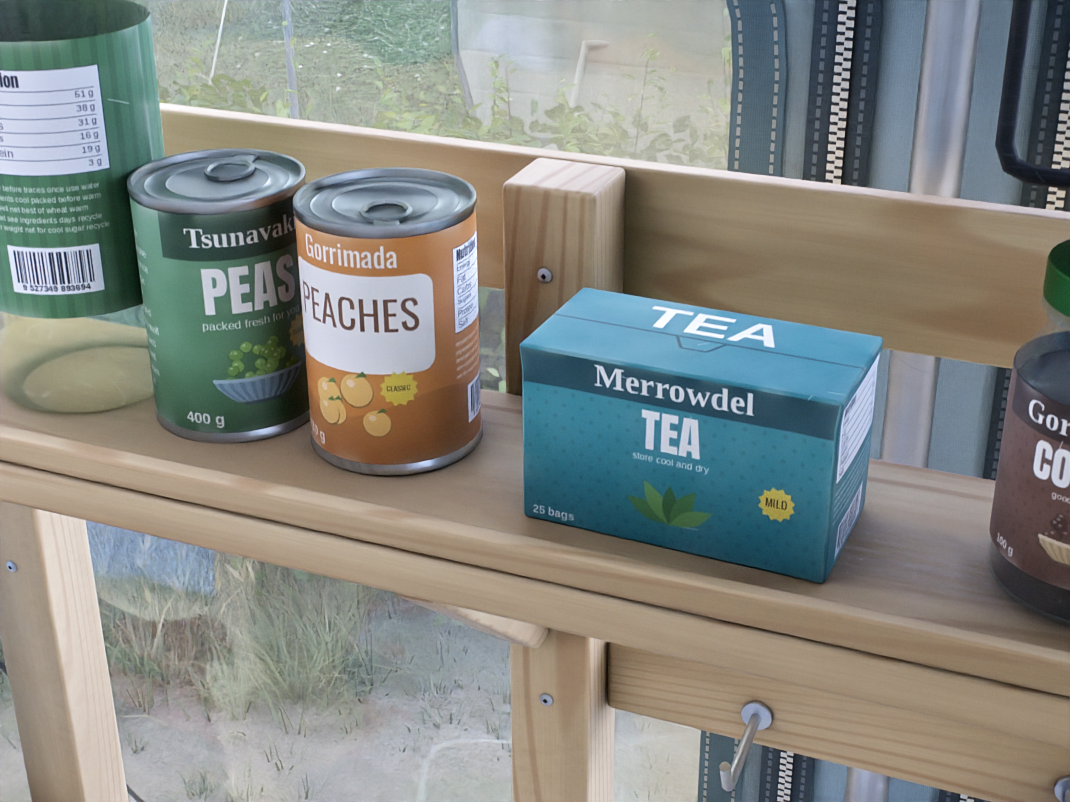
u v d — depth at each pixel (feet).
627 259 2.331
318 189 2.109
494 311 11.892
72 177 2.106
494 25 20.194
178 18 33.850
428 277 1.992
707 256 2.279
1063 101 2.194
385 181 2.140
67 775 3.131
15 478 2.135
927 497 2.051
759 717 2.487
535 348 1.894
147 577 13.070
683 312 1.986
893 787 2.805
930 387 2.327
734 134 2.404
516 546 1.859
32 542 2.883
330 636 12.151
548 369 1.899
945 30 2.090
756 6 2.310
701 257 2.284
